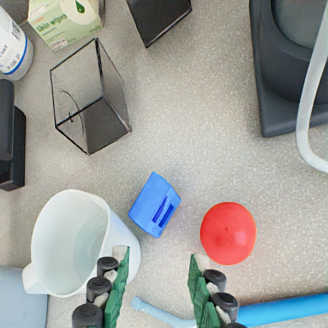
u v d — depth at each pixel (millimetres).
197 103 331
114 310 133
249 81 306
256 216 283
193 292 173
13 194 456
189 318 299
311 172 266
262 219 280
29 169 448
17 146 439
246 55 312
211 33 335
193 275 177
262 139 291
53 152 428
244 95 306
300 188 269
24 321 345
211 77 327
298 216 266
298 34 269
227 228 244
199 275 168
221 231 246
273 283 268
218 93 320
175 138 337
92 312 121
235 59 317
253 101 301
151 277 325
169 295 313
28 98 474
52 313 384
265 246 275
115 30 406
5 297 319
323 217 257
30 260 418
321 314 247
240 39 318
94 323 117
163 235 326
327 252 252
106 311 126
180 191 324
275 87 266
